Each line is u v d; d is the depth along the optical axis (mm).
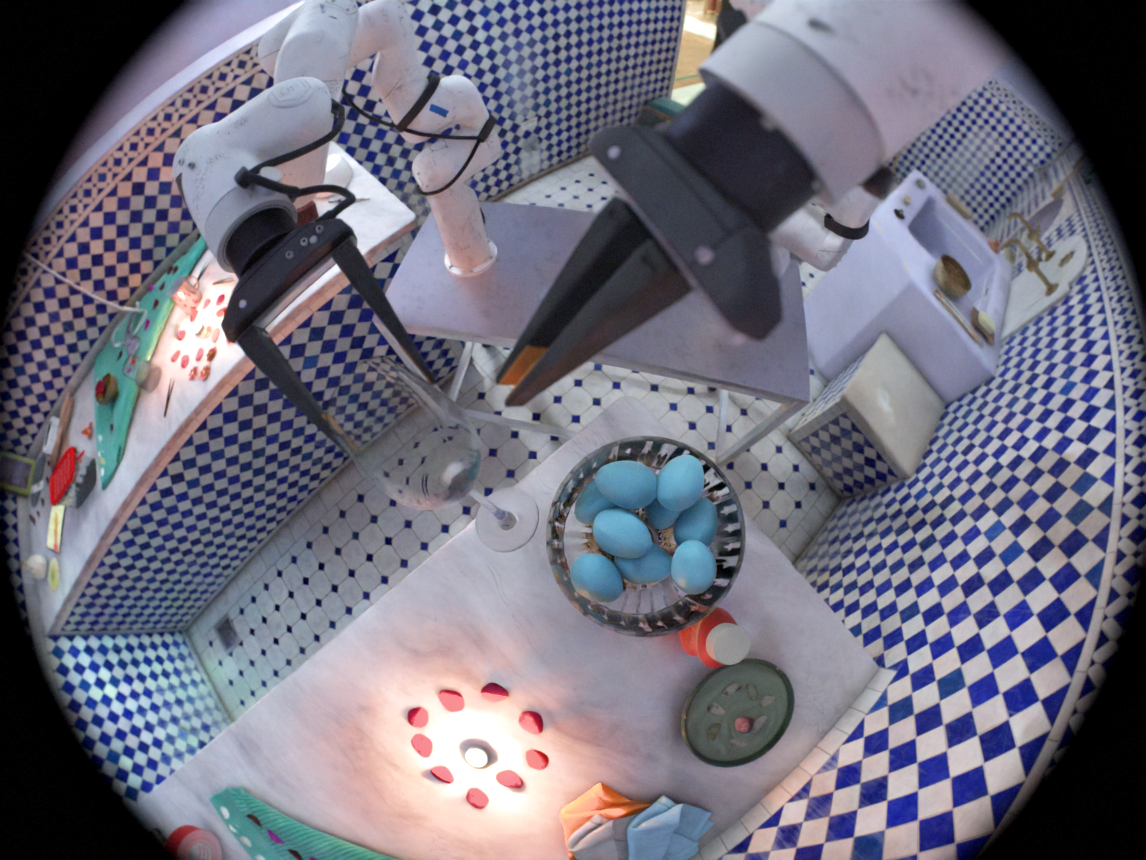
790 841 353
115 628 783
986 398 841
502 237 881
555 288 187
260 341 219
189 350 785
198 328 795
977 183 1626
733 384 770
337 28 233
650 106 1946
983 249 1103
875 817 284
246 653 1219
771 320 131
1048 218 954
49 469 656
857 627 735
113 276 705
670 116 1928
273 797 454
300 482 1319
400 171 1412
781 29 73
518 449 1523
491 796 504
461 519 1439
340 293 898
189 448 786
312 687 553
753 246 116
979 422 814
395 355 1257
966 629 427
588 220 899
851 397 1106
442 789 504
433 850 453
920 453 1047
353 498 1456
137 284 811
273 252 212
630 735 547
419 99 469
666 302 165
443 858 447
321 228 220
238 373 796
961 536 613
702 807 492
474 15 968
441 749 532
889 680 509
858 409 1094
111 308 760
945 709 344
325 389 1110
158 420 719
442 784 508
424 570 634
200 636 1215
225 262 210
